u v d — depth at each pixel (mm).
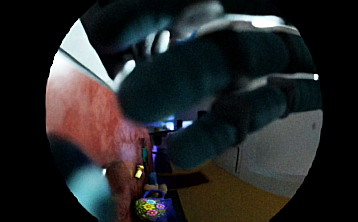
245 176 1533
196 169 2969
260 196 562
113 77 643
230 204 799
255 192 800
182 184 2057
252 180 1226
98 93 78
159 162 3608
